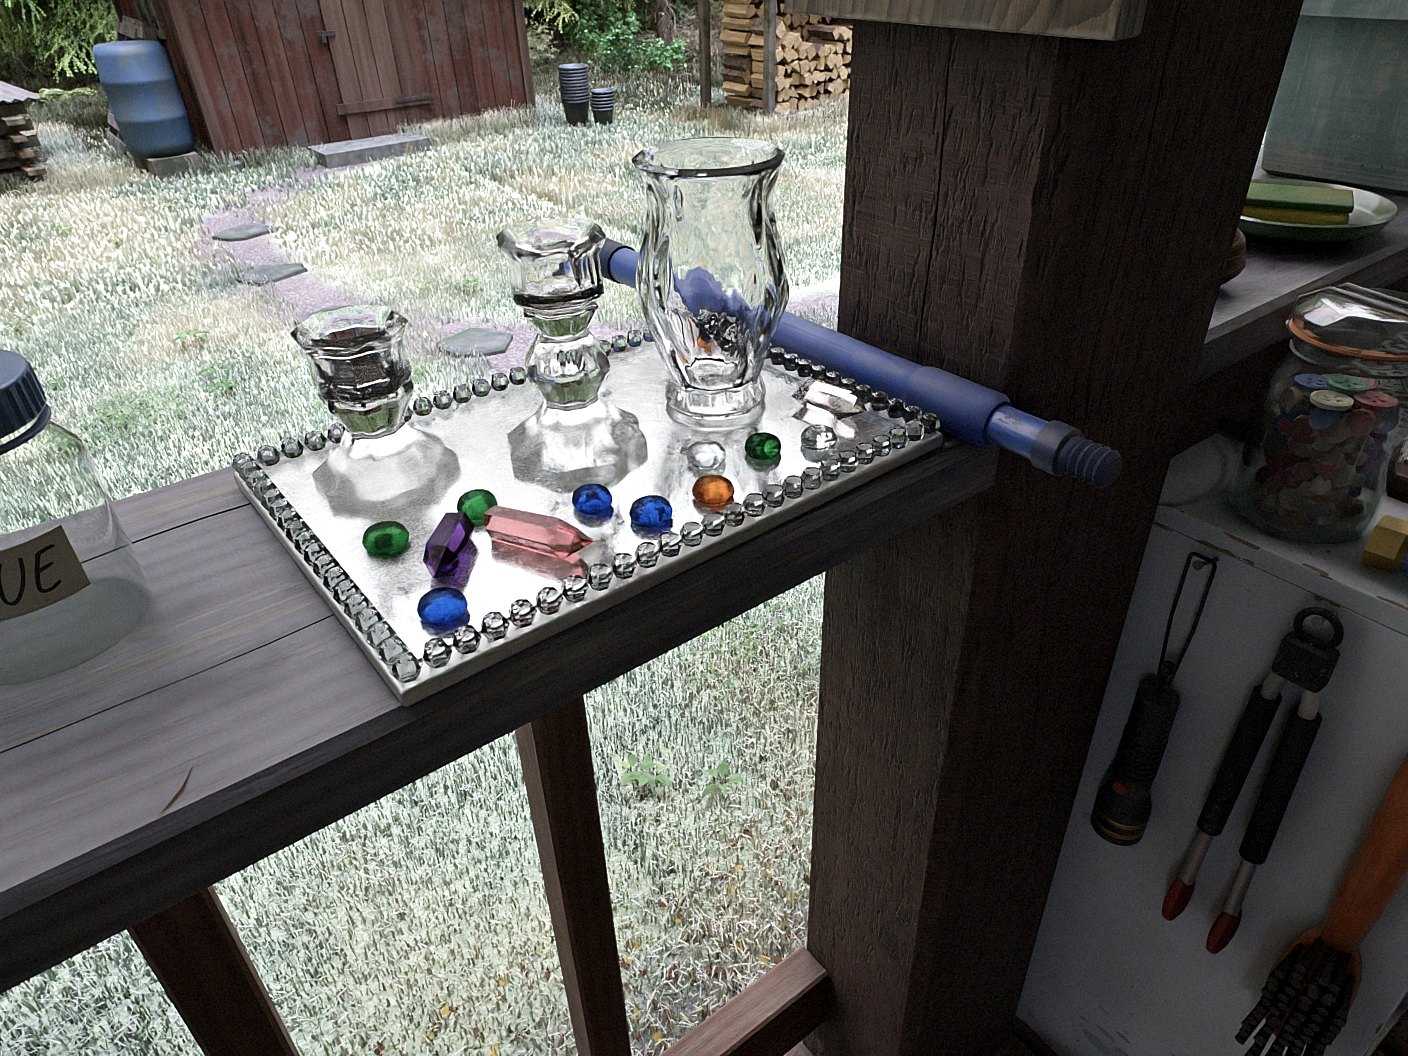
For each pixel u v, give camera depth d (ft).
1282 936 2.344
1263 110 1.615
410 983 6.632
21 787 1.012
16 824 0.971
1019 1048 3.317
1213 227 1.689
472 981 6.648
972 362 1.604
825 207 22.585
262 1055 1.804
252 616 1.245
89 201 25.791
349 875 7.428
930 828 2.215
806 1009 2.983
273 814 1.034
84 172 26.657
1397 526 1.886
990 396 1.501
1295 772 2.058
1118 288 1.585
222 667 1.162
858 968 2.784
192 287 19.659
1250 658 2.136
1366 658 1.927
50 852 0.940
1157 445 1.948
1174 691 2.297
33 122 30.446
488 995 6.557
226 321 17.969
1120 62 1.325
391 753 1.097
